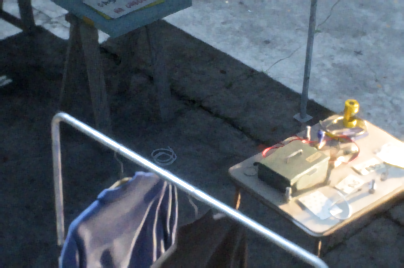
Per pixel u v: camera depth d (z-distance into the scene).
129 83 6.297
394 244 5.243
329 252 5.178
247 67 6.601
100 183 5.567
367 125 4.806
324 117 6.169
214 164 5.746
